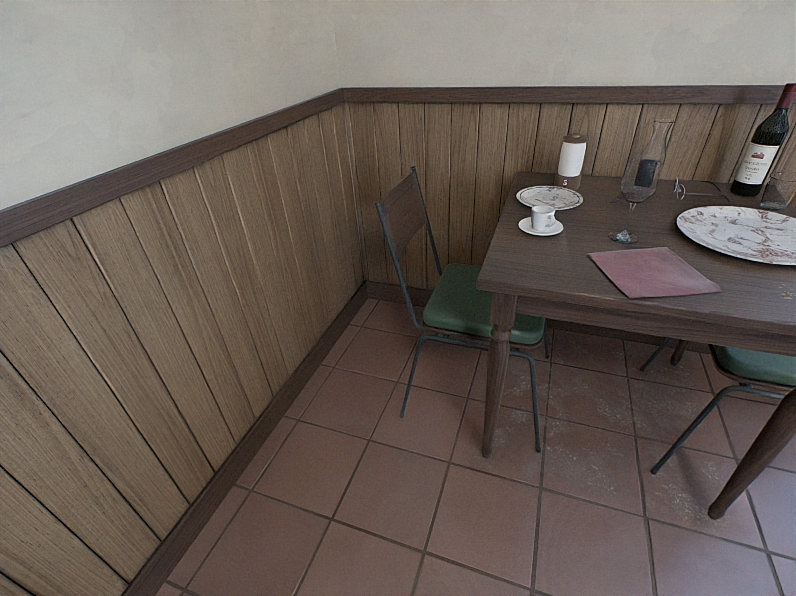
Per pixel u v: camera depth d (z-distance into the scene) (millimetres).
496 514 1241
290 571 1142
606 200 1271
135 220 904
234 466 1348
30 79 687
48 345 777
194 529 1215
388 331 1986
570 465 1360
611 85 1338
